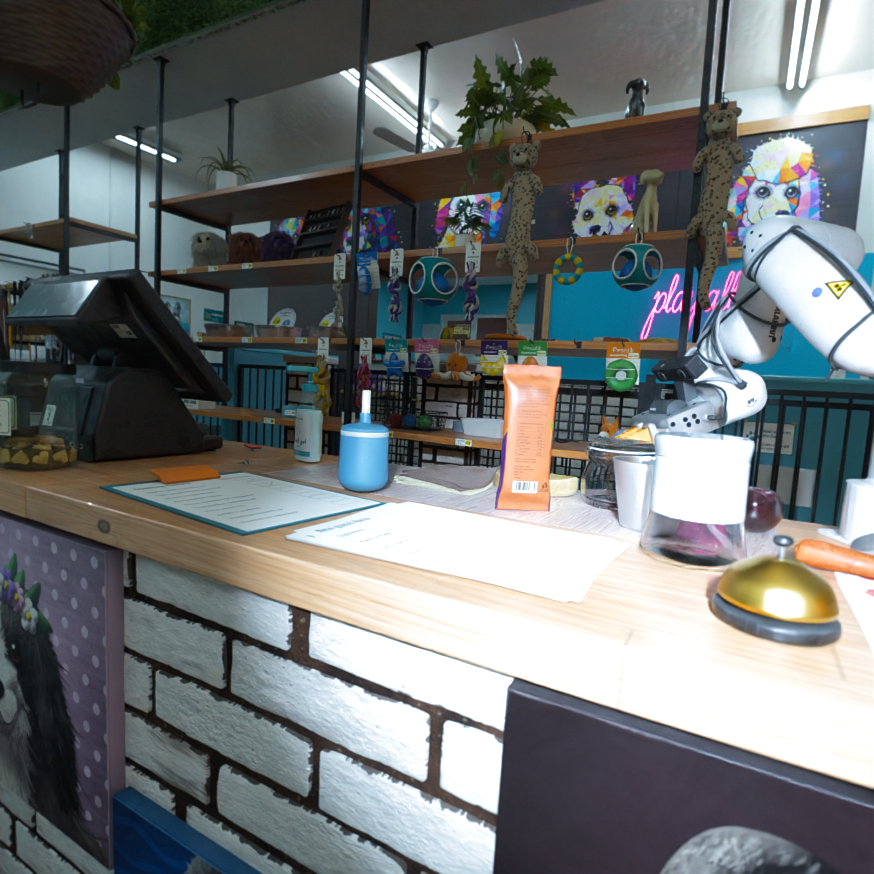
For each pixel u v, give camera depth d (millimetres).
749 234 741
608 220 4498
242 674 604
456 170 2302
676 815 367
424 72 2686
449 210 5184
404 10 2432
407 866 515
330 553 528
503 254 2018
